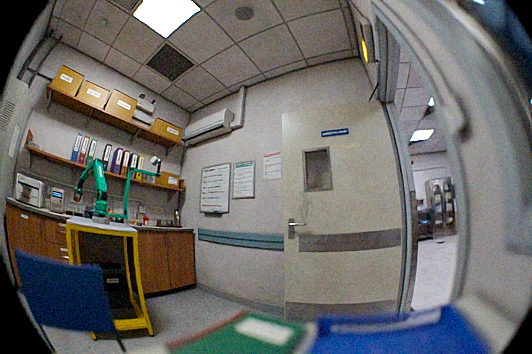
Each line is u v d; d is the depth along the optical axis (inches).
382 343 8.57
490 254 6.13
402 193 49.59
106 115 52.93
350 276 47.83
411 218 46.42
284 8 47.10
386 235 46.90
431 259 90.01
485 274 5.95
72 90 31.48
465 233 11.41
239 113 88.68
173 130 89.39
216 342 10.06
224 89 95.94
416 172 190.93
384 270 44.27
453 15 6.07
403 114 112.60
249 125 87.32
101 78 51.07
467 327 3.24
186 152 107.26
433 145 161.91
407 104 99.52
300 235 56.81
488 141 7.42
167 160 96.53
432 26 9.18
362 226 50.49
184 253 78.89
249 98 92.09
